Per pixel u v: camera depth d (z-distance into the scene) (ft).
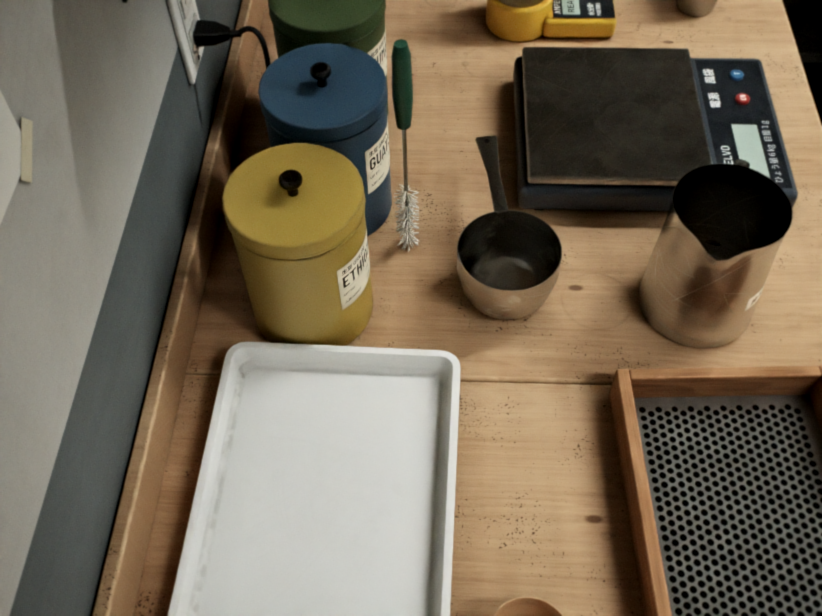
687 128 3.323
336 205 2.633
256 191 2.672
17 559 1.940
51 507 2.102
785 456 2.725
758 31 3.931
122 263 2.523
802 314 3.064
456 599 2.531
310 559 2.599
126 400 2.578
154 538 2.655
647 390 2.818
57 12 2.076
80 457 2.262
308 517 2.673
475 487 2.725
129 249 2.576
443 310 3.107
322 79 2.883
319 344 2.960
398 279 3.189
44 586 2.074
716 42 3.894
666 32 3.941
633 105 3.401
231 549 2.622
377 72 2.965
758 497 2.651
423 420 2.852
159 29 2.795
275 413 2.879
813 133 3.562
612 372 2.948
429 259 3.238
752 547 2.565
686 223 3.026
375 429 2.838
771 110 3.445
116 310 2.485
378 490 2.718
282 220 2.604
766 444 2.750
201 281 3.138
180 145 3.037
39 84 1.994
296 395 2.915
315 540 2.632
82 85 2.225
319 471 2.759
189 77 3.089
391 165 3.513
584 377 2.940
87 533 2.317
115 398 2.492
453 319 3.084
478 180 3.456
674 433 2.778
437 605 2.490
